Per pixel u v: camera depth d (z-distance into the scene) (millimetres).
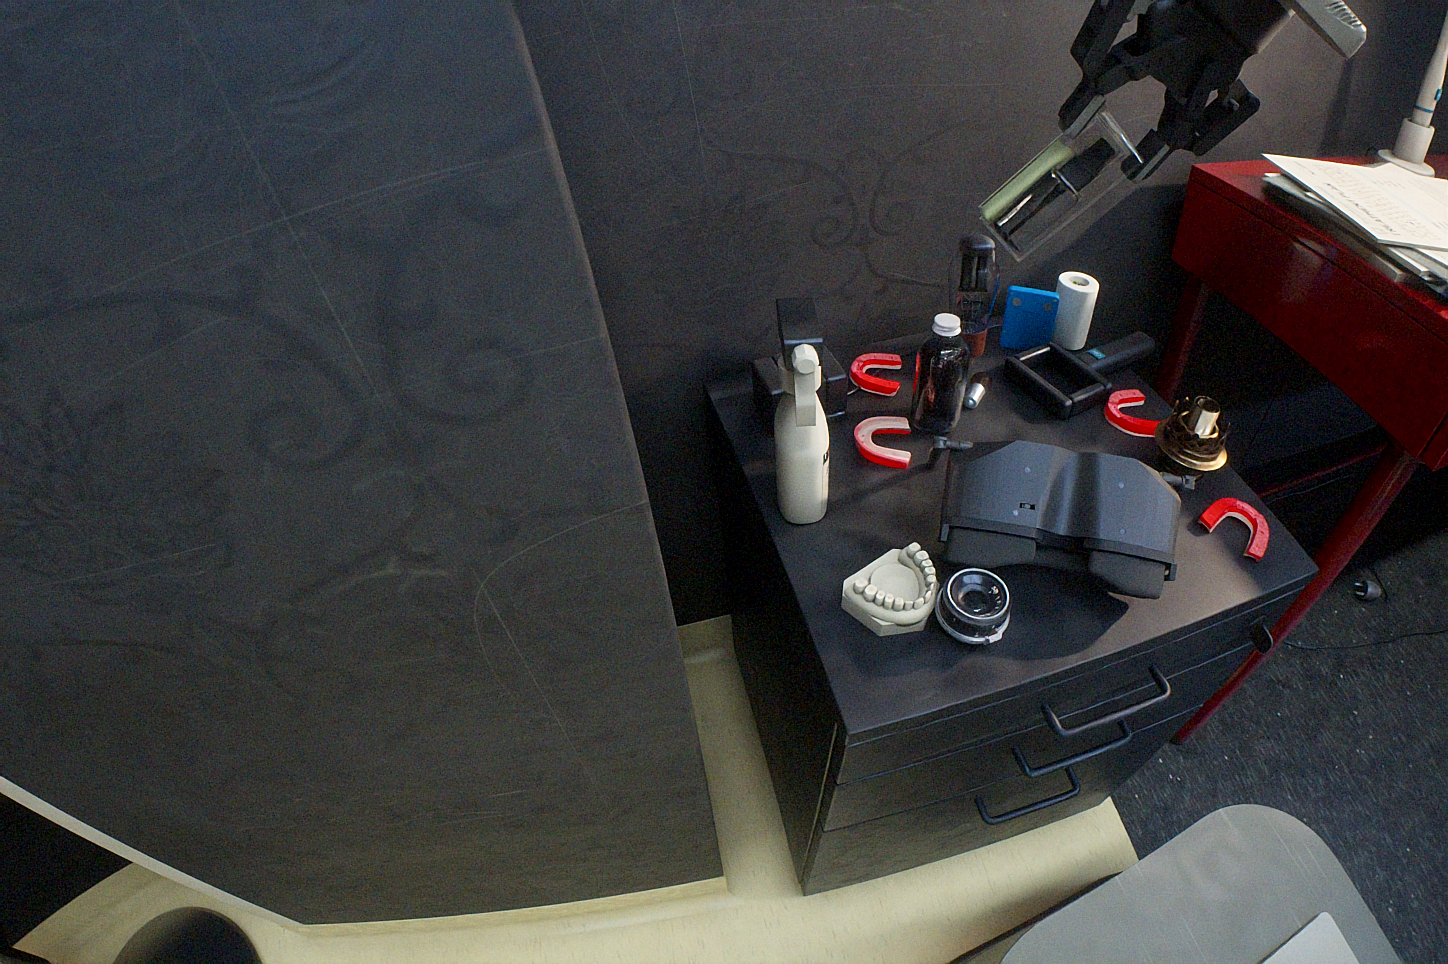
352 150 181
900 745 438
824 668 450
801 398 432
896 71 478
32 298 200
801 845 720
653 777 522
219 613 338
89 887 1012
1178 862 451
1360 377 350
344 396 247
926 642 436
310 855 634
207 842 607
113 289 204
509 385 250
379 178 189
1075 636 396
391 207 196
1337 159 425
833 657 453
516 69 167
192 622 342
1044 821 711
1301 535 837
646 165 550
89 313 209
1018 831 721
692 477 834
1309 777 611
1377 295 308
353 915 837
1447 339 250
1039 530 396
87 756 463
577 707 428
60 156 167
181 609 334
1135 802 721
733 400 672
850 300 657
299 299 216
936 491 519
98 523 284
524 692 410
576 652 381
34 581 310
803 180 560
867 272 632
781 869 854
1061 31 427
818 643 464
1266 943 362
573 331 234
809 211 584
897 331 685
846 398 587
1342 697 646
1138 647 377
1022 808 544
